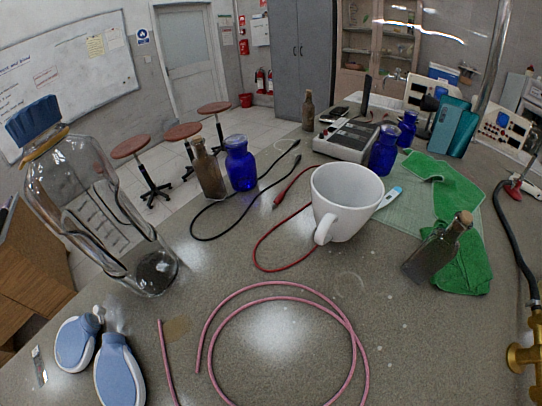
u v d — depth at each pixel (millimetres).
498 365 76
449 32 1105
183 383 136
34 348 97
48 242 865
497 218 260
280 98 2668
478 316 143
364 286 224
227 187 396
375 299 208
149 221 1440
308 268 253
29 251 569
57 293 700
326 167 268
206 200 370
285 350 173
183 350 169
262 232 306
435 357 127
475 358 101
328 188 292
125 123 2058
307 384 139
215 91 3138
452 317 159
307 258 265
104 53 1388
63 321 157
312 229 304
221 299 224
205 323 199
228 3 2258
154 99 2251
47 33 693
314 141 455
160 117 2447
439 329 154
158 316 201
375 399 110
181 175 1910
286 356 167
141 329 183
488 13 645
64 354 108
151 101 2229
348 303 209
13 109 745
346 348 167
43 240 805
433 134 433
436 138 436
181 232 312
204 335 185
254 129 2640
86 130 1651
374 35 1435
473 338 123
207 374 149
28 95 844
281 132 2507
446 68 1231
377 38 1439
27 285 499
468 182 352
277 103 2756
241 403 123
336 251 270
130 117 2082
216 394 130
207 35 2446
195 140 277
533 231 202
